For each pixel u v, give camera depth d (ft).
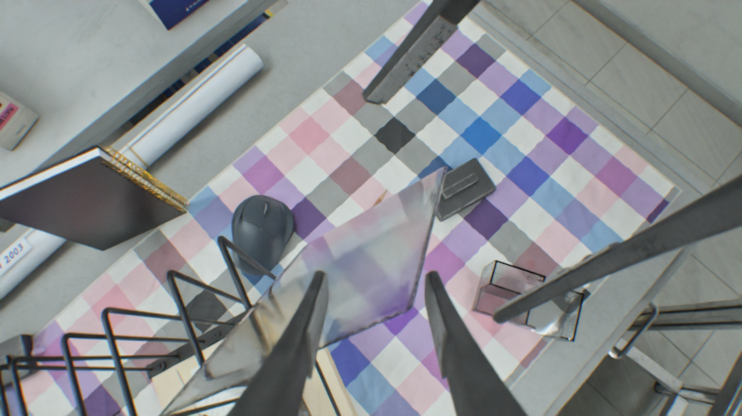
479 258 2.103
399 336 2.012
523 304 0.420
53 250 2.104
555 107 2.311
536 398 1.929
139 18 2.693
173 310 2.068
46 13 2.724
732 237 5.060
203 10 2.697
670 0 5.006
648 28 5.465
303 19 2.503
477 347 0.319
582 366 1.961
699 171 5.292
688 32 5.113
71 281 2.120
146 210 1.994
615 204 2.160
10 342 1.972
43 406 1.962
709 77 5.310
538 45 5.827
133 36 2.657
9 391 1.983
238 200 2.211
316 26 2.488
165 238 2.165
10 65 2.625
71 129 2.494
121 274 2.121
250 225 1.929
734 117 5.396
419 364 1.977
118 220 1.962
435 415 1.917
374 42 2.446
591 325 2.008
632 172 2.203
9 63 2.629
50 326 2.060
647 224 2.128
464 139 2.273
